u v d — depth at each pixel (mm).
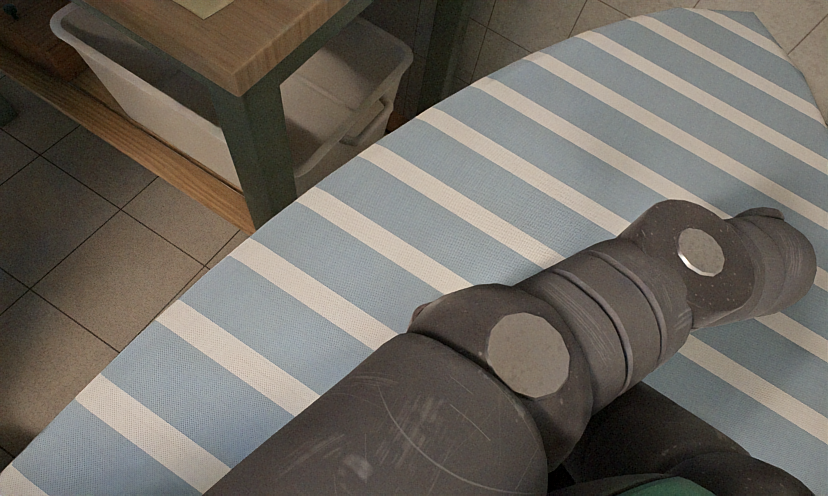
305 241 261
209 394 224
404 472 51
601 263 83
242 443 218
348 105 1125
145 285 1124
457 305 72
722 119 343
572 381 67
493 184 293
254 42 414
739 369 266
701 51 369
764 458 248
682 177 316
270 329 240
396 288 258
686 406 254
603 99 334
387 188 282
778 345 276
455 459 54
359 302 252
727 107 348
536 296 77
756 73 368
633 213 299
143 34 428
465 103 316
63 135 1248
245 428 220
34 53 1017
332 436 56
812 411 262
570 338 71
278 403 227
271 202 642
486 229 280
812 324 285
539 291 78
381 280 258
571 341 71
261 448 60
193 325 235
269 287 248
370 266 261
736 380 264
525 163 303
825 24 678
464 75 1093
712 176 320
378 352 71
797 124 351
